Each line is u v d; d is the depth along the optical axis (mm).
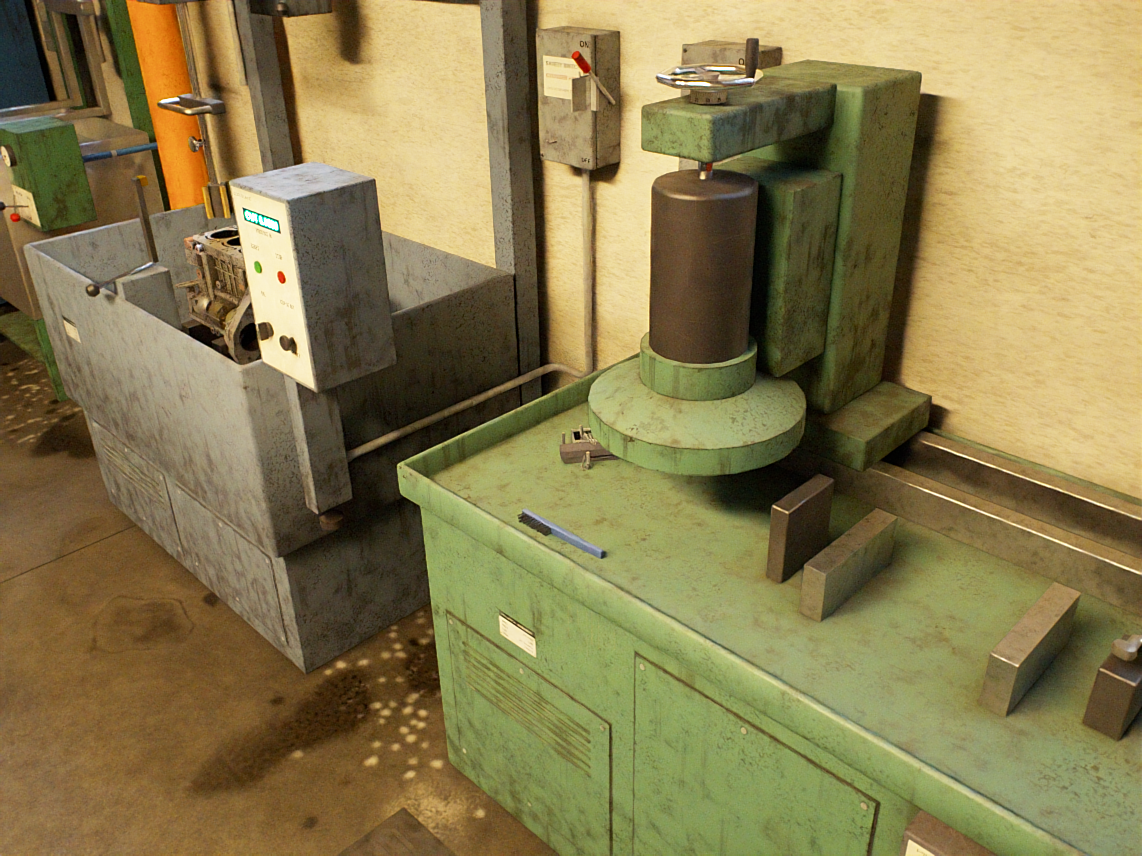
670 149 1501
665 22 2188
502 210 2590
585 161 2371
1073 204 1719
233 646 2713
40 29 4763
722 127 1450
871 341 1910
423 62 2824
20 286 3852
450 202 2964
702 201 1509
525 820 2155
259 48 3190
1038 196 1756
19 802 2260
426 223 3088
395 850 2110
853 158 1656
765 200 1628
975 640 1541
